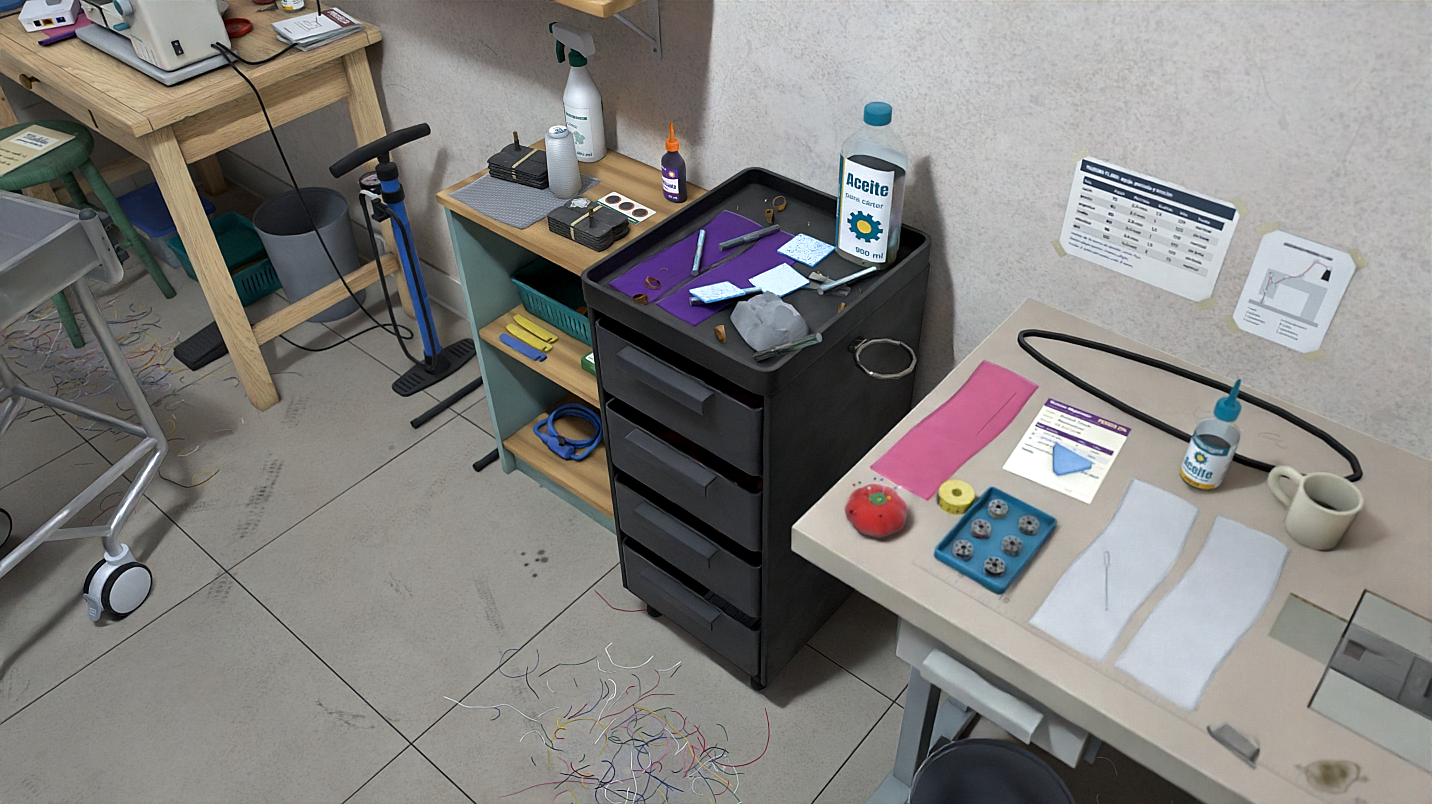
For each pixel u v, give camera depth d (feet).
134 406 6.467
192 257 7.278
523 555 7.040
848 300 4.869
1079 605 3.593
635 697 6.214
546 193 6.070
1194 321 4.558
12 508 7.465
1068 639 3.491
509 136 7.215
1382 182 3.781
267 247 8.541
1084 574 3.689
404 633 6.591
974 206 4.996
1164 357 4.561
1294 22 3.696
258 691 6.301
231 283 7.491
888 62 4.888
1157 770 3.264
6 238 5.869
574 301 6.930
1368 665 3.395
